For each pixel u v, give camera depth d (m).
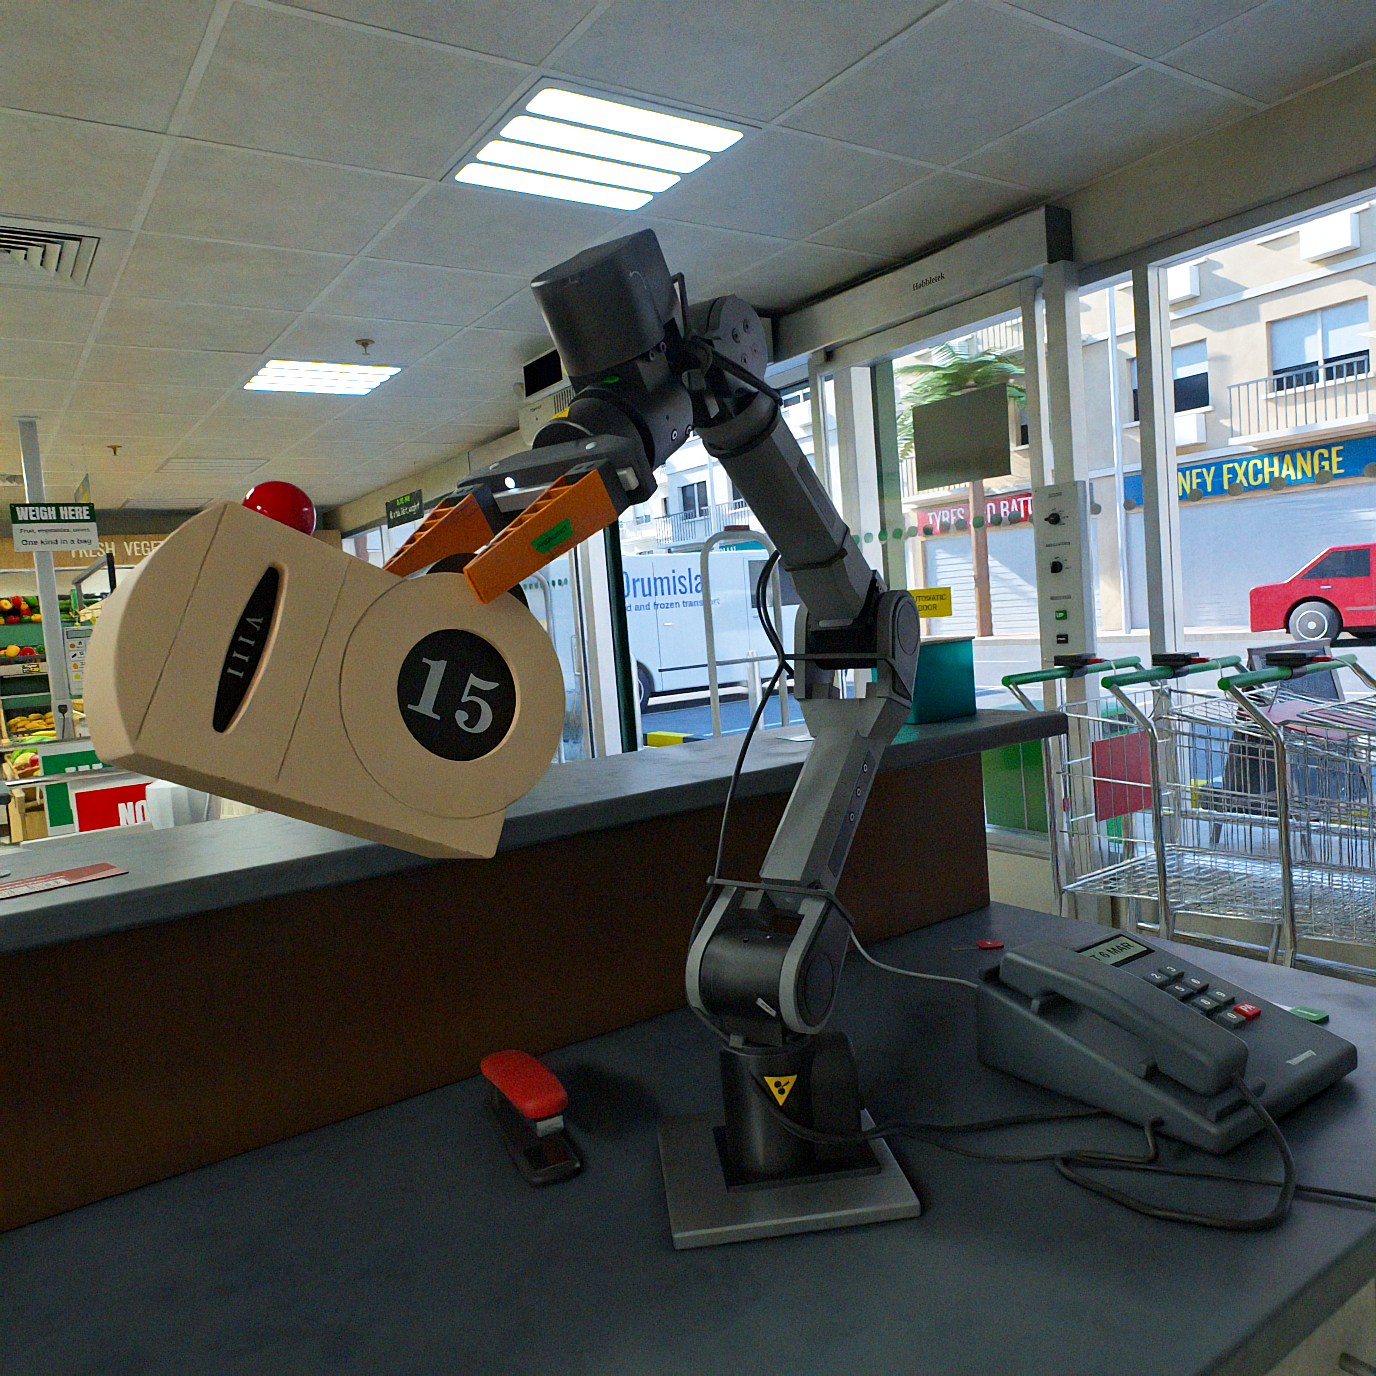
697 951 0.707
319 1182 0.750
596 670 5.817
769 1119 0.682
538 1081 0.748
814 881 0.731
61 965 0.731
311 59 2.071
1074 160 2.869
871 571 0.810
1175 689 2.797
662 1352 0.550
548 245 3.198
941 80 2.361
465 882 0.897
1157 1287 0.569
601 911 0.971
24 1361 0.583
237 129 2.328
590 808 0.839
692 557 13.213
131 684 0.379
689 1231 0.637
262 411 5.163
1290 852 2.094
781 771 0.947
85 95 2.137
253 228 2.886
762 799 1.075
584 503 0.496
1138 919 3.054
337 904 0.837
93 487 7.053
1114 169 2.956
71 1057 0.735
